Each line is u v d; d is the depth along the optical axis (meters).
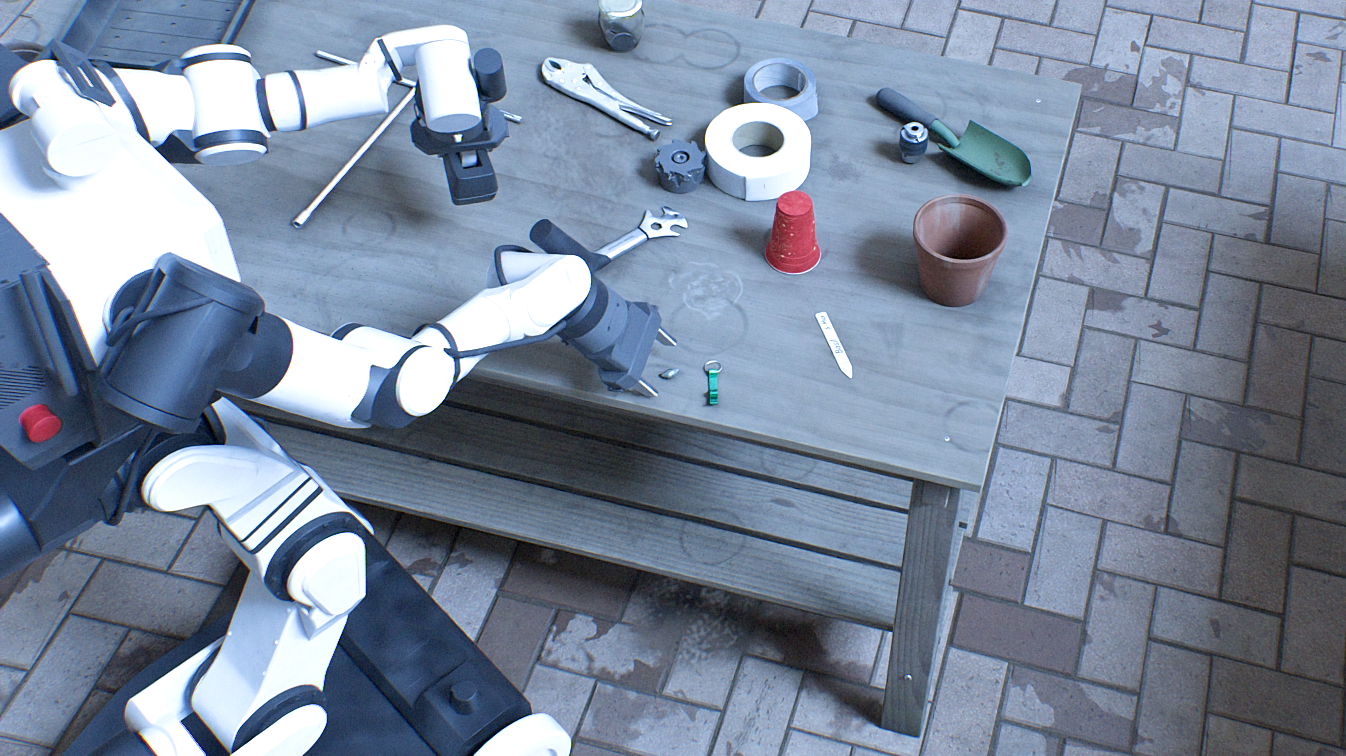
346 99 2.119
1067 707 2.942
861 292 2.477
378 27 2.805
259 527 2.266
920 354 2.407
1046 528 3.170
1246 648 3.029
